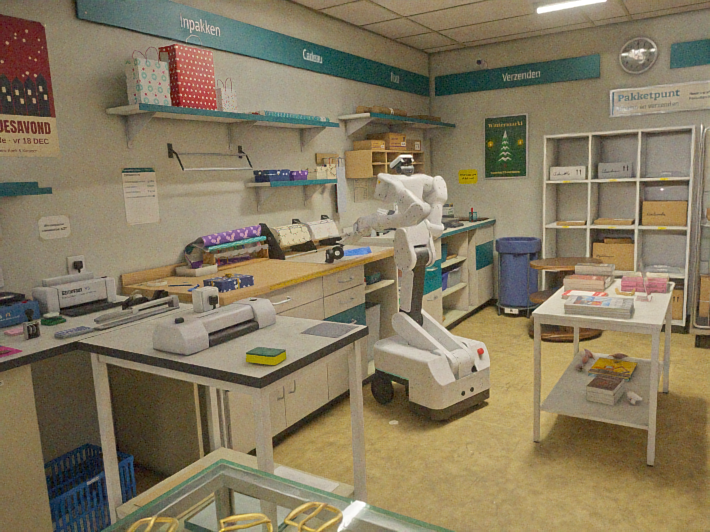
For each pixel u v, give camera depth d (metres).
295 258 3.675
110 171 2.867
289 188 4.090
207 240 3.220
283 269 3.273
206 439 2.780
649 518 2.289
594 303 2.789
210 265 3.279
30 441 1.932
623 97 5.050
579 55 5.190
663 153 4.949
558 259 4.857
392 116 4.719
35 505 1.957
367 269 4.201
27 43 2.492
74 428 2.768
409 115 5.639
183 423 2.649
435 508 2.417
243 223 3.703
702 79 4.728
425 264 3.476
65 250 2.686
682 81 4.804
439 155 6.056
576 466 2.708
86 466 2.823
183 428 2.655
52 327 2.219
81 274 2.602
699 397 3.440
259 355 1.663
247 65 3.665
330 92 4.467
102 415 2.035
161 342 1.827
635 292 3.204
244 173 3.689
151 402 2.753
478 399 3.380
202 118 3.232
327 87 4.429
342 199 4.547
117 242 2.920
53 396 2.670
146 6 2.977
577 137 5.210
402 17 4.508
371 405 3.525
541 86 5.405
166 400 2.689
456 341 3.399
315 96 4.302
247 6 3.640
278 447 3.025
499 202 5.794
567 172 5.075
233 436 2.692
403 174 3.420
